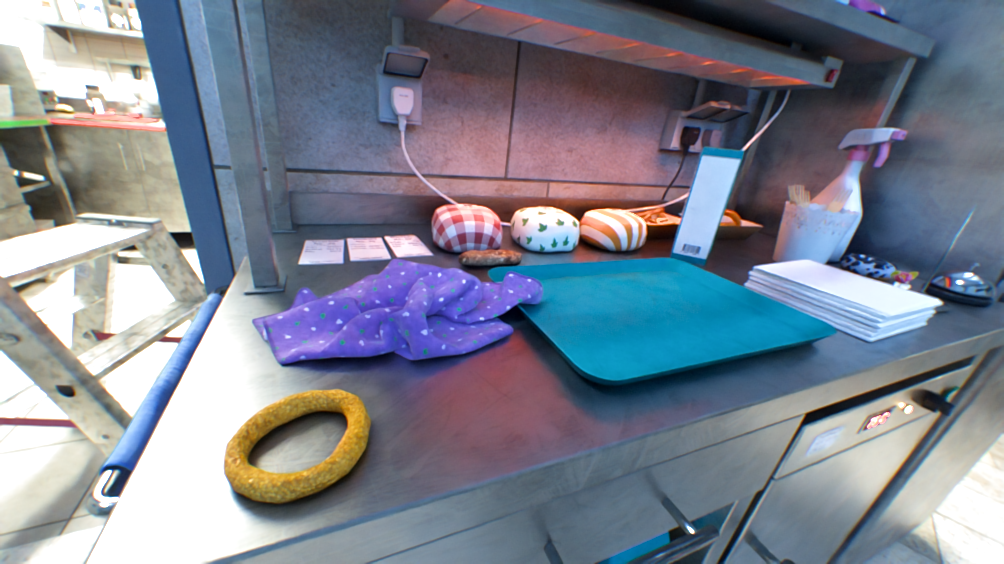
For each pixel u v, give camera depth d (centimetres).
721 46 61.3
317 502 20.9
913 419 65.3
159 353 170.8
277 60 61.8
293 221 68.1
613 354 37.5
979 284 62.5
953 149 71.2
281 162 60.3
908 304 48.4
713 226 66.3
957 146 70.7
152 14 53.9
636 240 72.0
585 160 91.9
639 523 35.0
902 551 117.1
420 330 32.6
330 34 63.0
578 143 89.2
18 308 70.4
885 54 71.7
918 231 76.3
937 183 73.4
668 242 83.6
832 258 79.8
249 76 61.3
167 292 223.3
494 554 27.5
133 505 19.7
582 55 80.8
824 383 37.2
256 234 41.2
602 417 29.4
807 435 47.3
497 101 78.1
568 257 66.5
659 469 32.0
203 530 18.9
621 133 92.6
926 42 69.2
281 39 60.9
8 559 92.4
